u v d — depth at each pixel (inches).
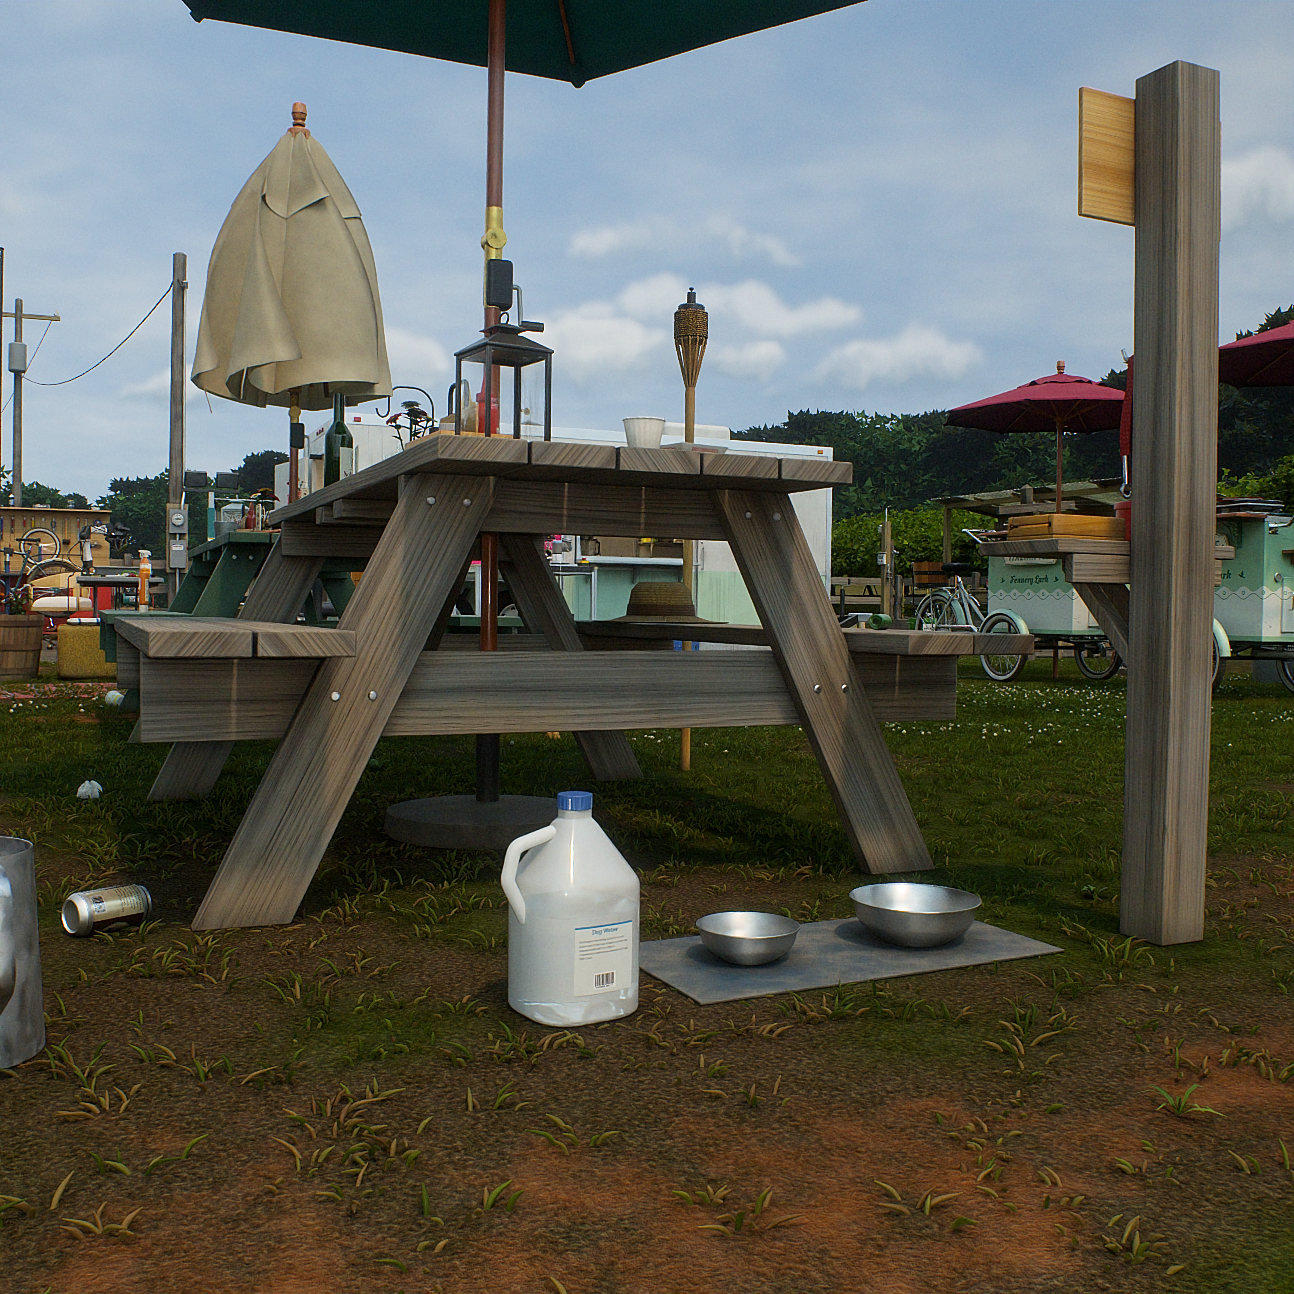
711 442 543.58
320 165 212.48
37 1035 55.35
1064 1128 49.07
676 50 146.53
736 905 86.56
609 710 89.35
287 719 80.46
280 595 132.34
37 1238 39.05
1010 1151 46.94
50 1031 58.42
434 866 98.16
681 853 104.86
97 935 73.51
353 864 98.38
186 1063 54.84
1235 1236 40.19
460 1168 45.07
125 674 125.02
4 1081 52.05
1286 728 219.58
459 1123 49.09
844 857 100.41
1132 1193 43.39
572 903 60.27
